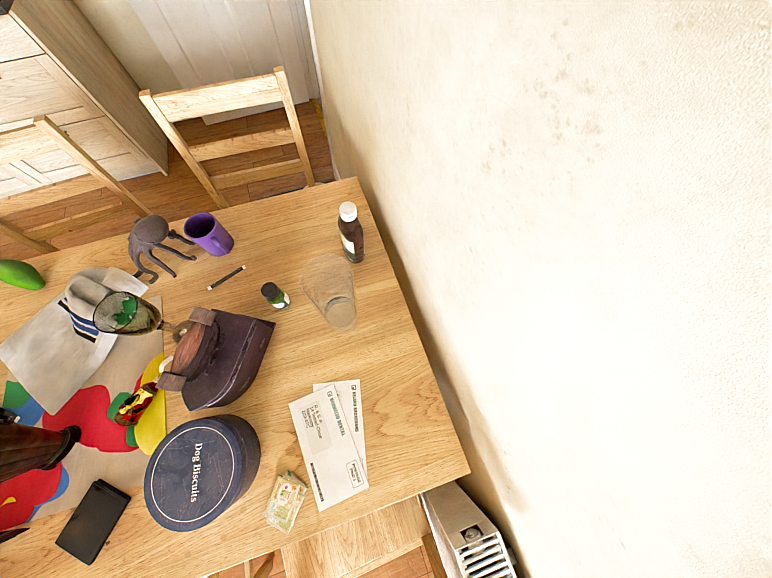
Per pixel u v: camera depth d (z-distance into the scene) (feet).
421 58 1.107
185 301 2.181
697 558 0.584
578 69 0.539
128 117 5.000
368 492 1.706
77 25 4.294
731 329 0.428
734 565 0.514
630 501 0.724
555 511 1.117
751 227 0.376
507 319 1.060
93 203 5.569
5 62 3.562
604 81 0.501
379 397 1.918
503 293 1.035
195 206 5.543
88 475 1.719
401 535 2.394
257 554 1.586
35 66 3.695
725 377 0.453
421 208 1.602
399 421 1.861
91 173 2.630
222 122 6.487
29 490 1.683
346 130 3.196
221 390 1.590
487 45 0.749
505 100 0.747
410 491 1.709
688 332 0.488
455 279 1.428
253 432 1.793
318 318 2.133
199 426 1.590
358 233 1.912
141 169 5.734
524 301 0.926
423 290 2.054
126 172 5.687
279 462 1.765
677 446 0.563
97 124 4.571
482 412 1.602
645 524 0.696
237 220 2.479
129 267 2.294
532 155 0.714
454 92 0.961
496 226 0.956
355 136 2.806
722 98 0.367
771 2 0.305
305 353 2.031
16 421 1.818
